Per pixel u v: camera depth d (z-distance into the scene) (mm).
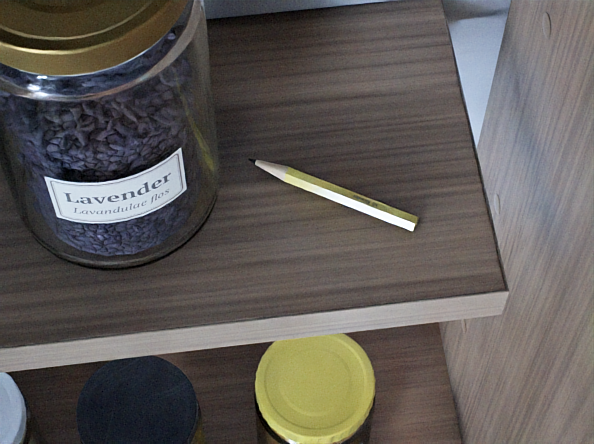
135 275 593
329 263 596
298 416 829
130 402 832
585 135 554
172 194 551
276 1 660
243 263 596
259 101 640
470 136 630
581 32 543
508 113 688
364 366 845
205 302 587
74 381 963
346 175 619
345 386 838
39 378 964
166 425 825
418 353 975
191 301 587
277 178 618
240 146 627
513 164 689
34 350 580
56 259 597
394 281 592
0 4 460
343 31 660
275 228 605
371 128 632
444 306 595
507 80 682
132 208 544
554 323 640
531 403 708
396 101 640
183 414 829
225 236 603
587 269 573
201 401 956
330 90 643
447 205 611
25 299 587
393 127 632
